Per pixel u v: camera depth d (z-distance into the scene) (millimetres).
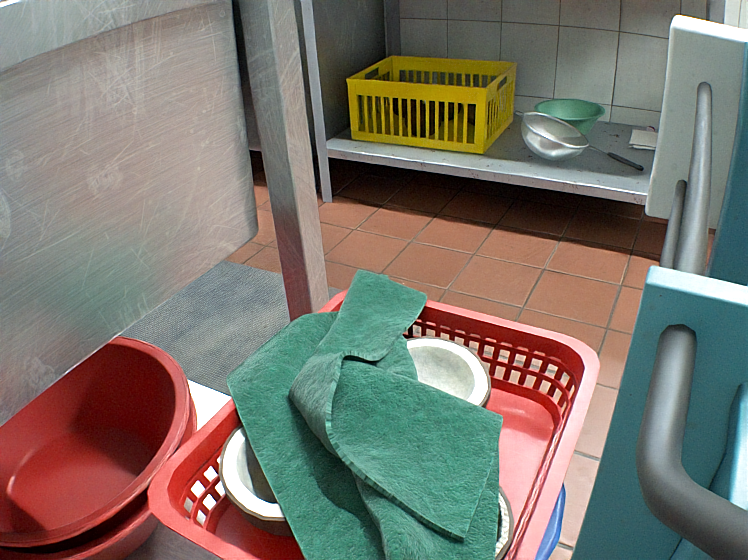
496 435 437
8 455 766
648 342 155
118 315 481
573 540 901
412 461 411
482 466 413
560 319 1386
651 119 1902
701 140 257
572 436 428
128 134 444
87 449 808
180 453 438
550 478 398
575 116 1946
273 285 1577
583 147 1601
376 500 377
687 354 138
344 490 408
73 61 383
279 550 436
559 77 1987
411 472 401
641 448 118
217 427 460
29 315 405
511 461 493
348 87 1866
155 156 474
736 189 343
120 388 828
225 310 1491
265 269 1667
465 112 1730
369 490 386
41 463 785
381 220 1883
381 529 355
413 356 545
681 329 145
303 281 662
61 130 391
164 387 768
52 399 822
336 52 1959
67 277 428
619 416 172
